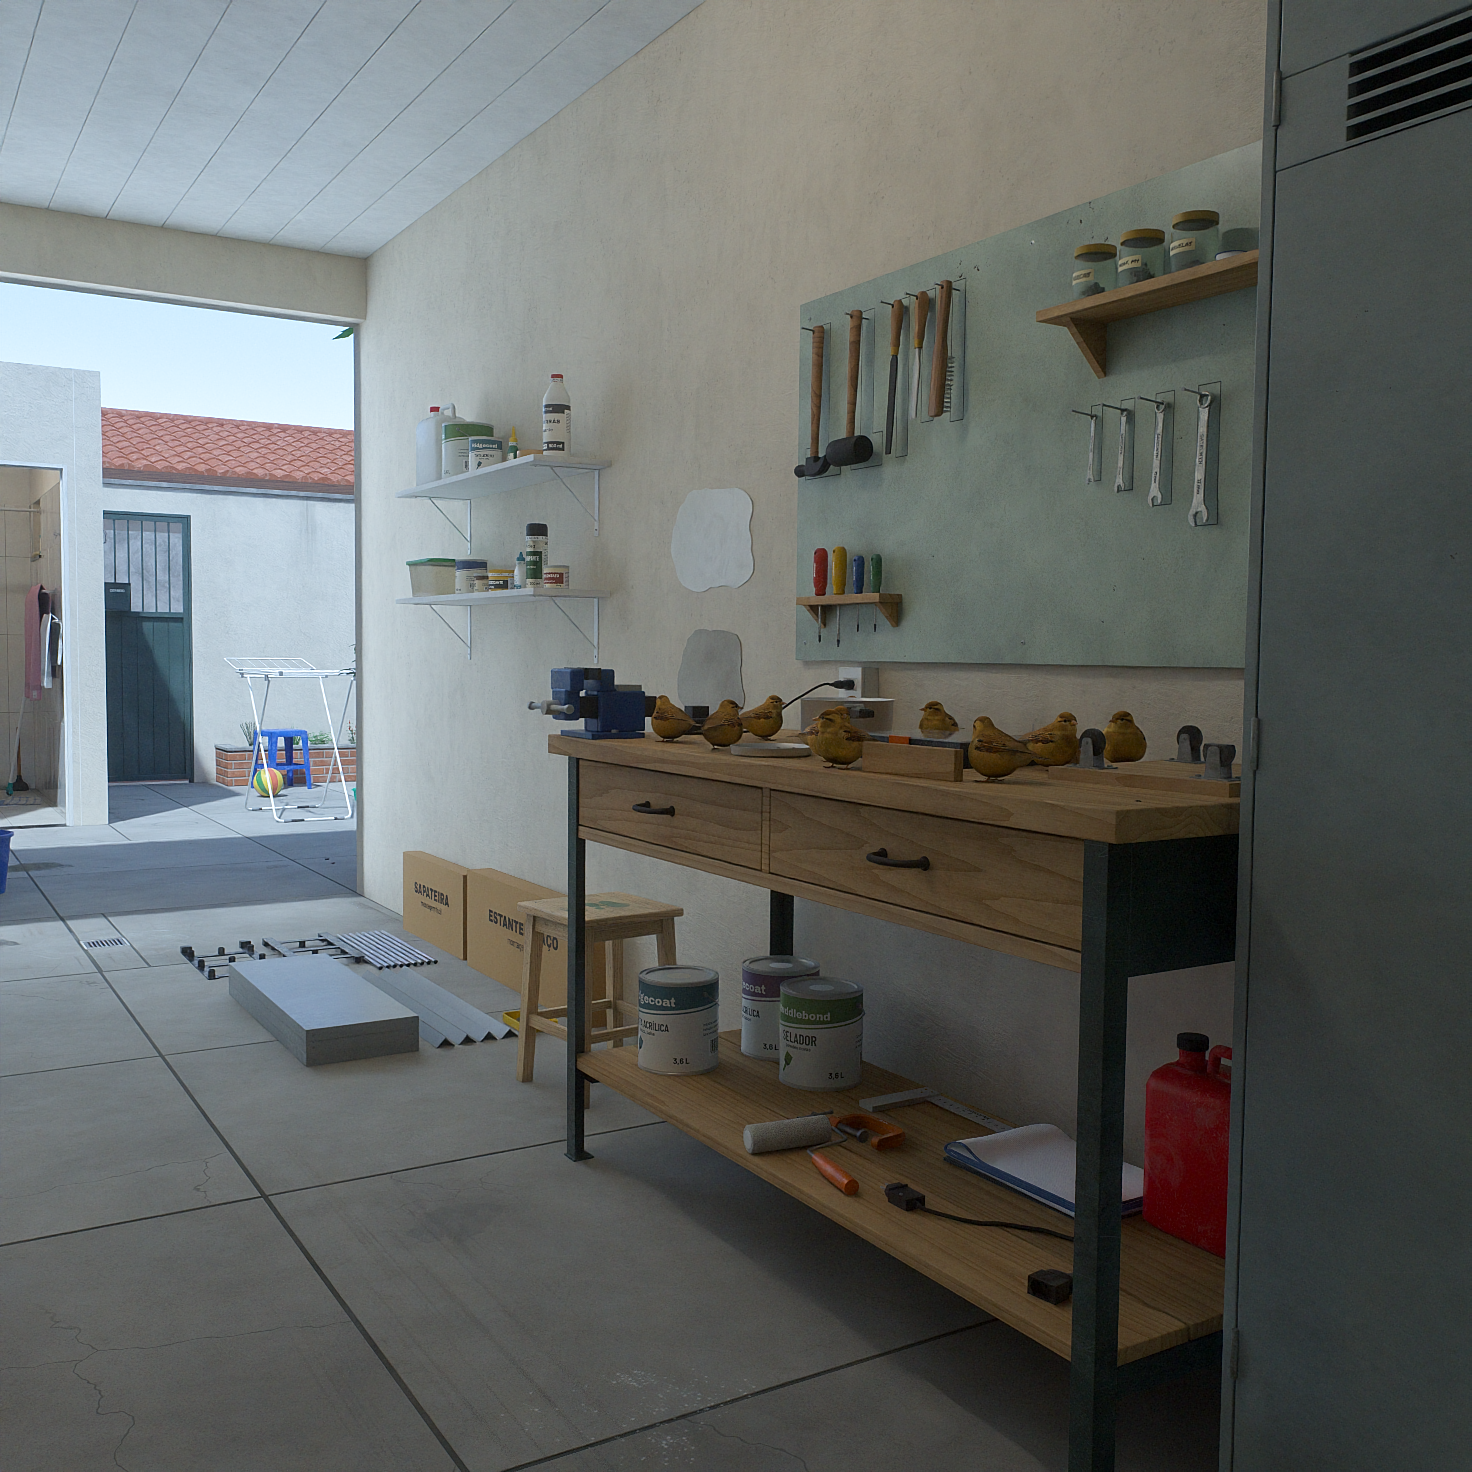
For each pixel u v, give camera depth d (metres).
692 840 2.557
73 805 8.477
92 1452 1.907
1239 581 2.207
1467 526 1.433
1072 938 1.756
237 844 7.769
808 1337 2.246
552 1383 2.097
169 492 11.041
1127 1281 1.957
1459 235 1.433
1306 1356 1.618
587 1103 3.350
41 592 9.249
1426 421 1.467
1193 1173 2.060
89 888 6.317
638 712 2.922
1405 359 1.486
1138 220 2.363
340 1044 3.707
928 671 2.882
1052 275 2.534
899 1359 2.179
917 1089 2.766
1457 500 1.441
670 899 3.831
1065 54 2.520
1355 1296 1.562
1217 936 1.807
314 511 11.628
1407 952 1.499
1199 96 2.273
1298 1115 1.619
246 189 5.069
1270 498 1.631
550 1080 3.570
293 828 8.478
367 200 5.177
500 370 4.748
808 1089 2.793
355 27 3.736
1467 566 1.434
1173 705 2.346
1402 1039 1.507
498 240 4.736
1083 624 2.490
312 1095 3.432
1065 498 2.520
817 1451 1.926
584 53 3.882
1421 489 1.474
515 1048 3.853
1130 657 2.400
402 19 3.686
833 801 2.182
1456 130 1.433
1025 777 2.067
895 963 2.998
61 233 5.359
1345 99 1.538
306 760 10.815
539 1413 2.015
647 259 3.856
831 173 3.126
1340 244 1.547
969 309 2.724
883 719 2.707
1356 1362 1.563
